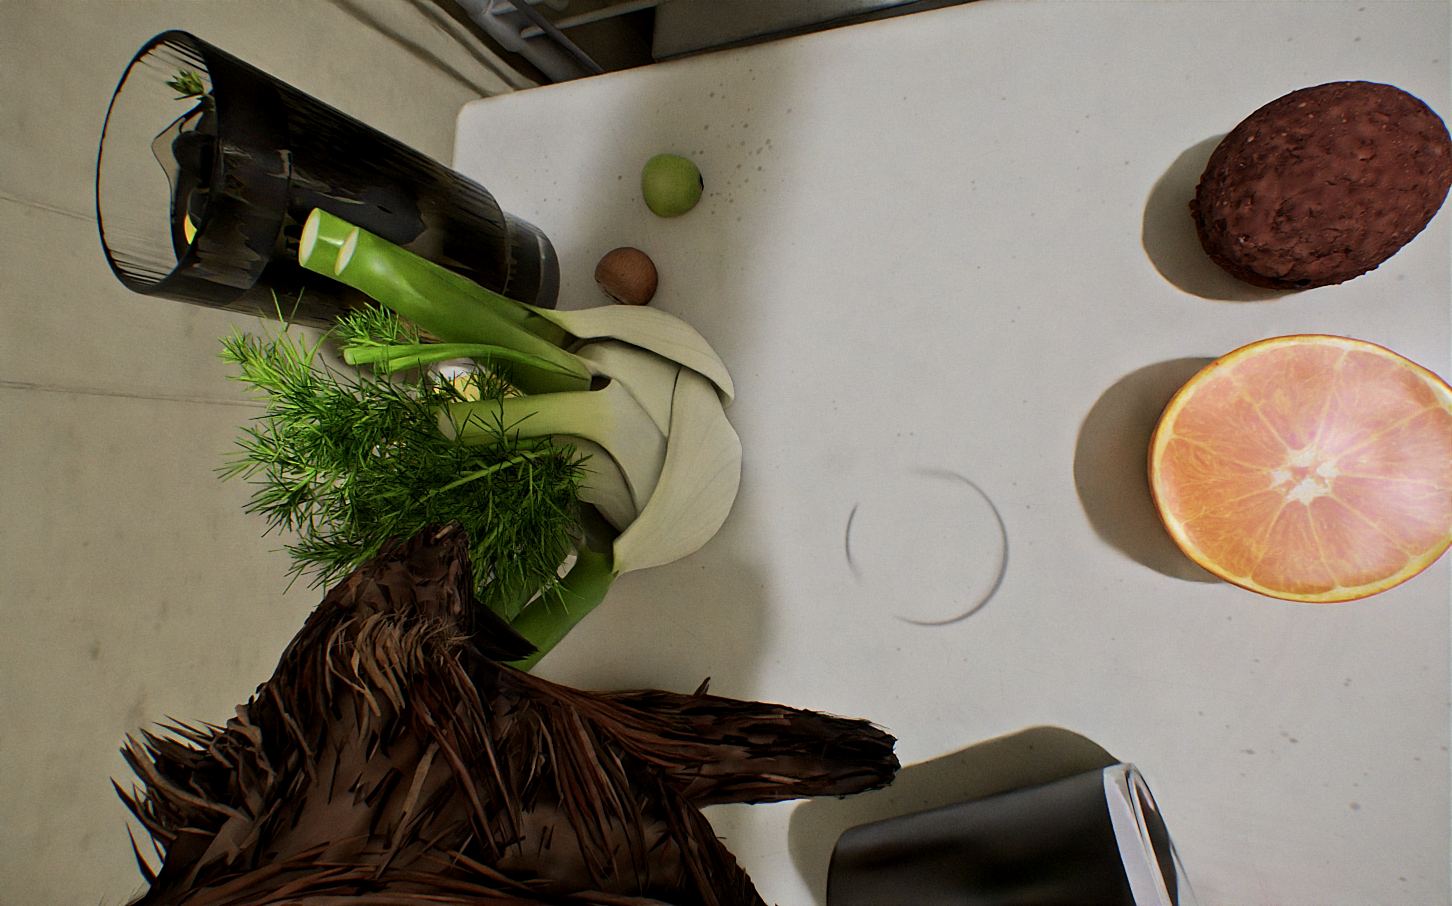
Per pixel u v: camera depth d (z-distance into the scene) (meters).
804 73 0.259
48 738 0.287
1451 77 0.174
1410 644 0.176
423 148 0.437
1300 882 0.186
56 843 0.293
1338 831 0.182
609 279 0.268
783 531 0.260
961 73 0.232
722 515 0.237
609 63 0.609
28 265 0.268
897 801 0.238
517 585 0.165
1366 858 0.179
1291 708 0.188
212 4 0.319
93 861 0.306
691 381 0.222
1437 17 0.175
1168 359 0.203
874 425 0.244
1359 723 0.181
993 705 0.224
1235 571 0.170
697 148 0.280
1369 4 0.182
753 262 0.268
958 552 0.230
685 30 0.537
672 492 0.201
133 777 0.319
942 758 0.232
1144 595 0.205
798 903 0.255
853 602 0.247
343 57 0.381
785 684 0.259
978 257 0.229
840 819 0.248
